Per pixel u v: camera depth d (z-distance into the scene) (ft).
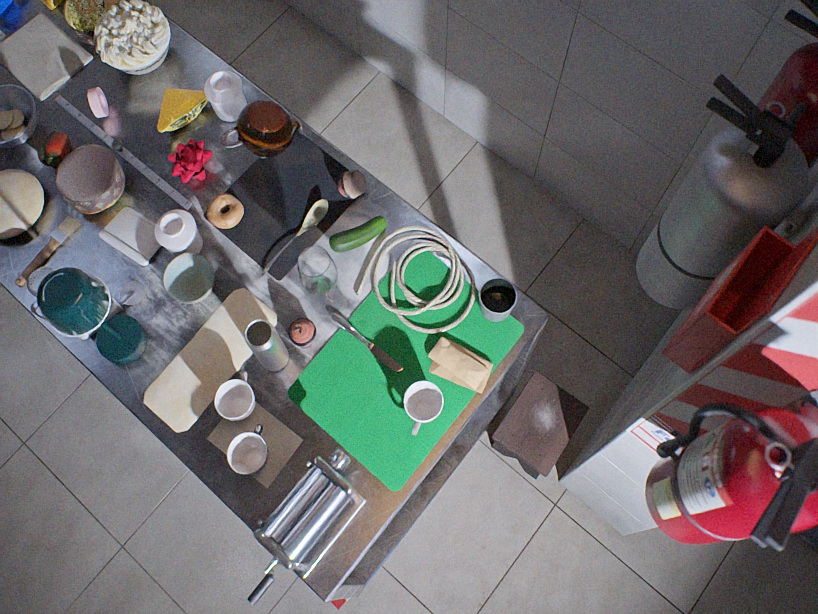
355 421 5.068
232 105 5.709
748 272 3.899
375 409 5.092
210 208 5.546
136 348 5.180
